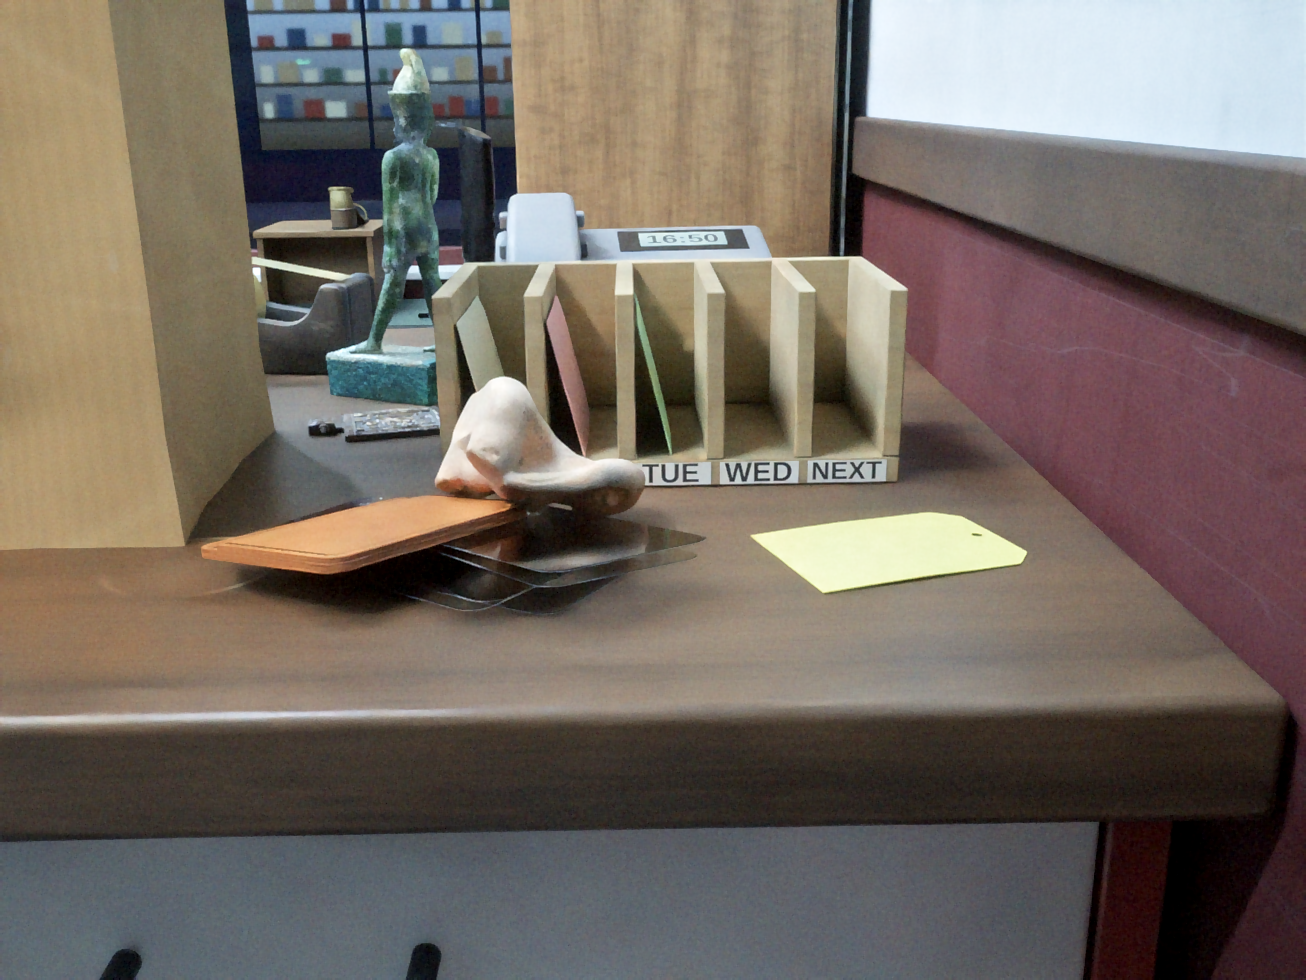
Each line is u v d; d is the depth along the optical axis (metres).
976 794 0.360
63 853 0.409
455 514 0.467
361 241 3.252
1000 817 0.363
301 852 0.410
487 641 0.398
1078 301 0.528
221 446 0.571
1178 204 0.405
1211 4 0.407
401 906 0.416
